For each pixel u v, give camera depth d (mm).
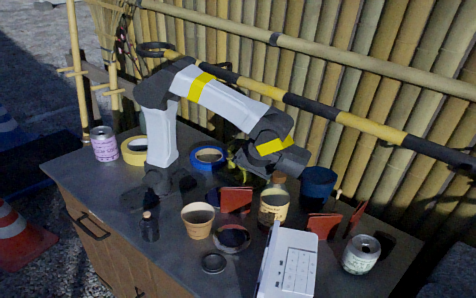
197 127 1409
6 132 2320
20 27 4751
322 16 831
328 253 824
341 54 821
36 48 4086
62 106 2948
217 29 1065
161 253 803
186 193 975
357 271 758
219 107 679
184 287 743
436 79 715
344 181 1043
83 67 1412
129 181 1007
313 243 768
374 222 915
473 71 685
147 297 1086
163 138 795
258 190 999
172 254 802
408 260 816
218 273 765
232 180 1004
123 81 1274
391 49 775
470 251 765
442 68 718
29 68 3593
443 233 915
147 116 763
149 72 1413
